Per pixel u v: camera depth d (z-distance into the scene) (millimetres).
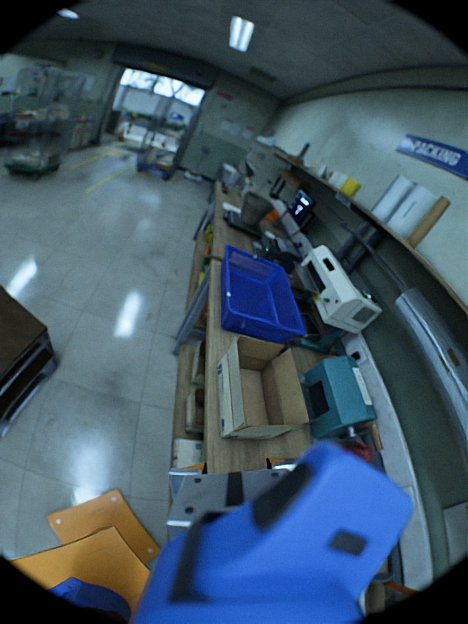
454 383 430
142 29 1810
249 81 3713
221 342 830
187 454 1005
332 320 878
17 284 1326
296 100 3146
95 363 1325
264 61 2256
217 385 695
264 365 777
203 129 4640
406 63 788
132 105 9459
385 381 845
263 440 621
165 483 1017
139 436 1152
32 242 1654
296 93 3186
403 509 54
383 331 939
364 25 632
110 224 2414
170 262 2438
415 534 363
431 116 741
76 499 717
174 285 2216
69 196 2421
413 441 615
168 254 2523
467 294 589
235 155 5181
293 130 2819
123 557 246
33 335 829
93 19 1249
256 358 738
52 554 171
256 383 763
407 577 251
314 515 53
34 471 690
